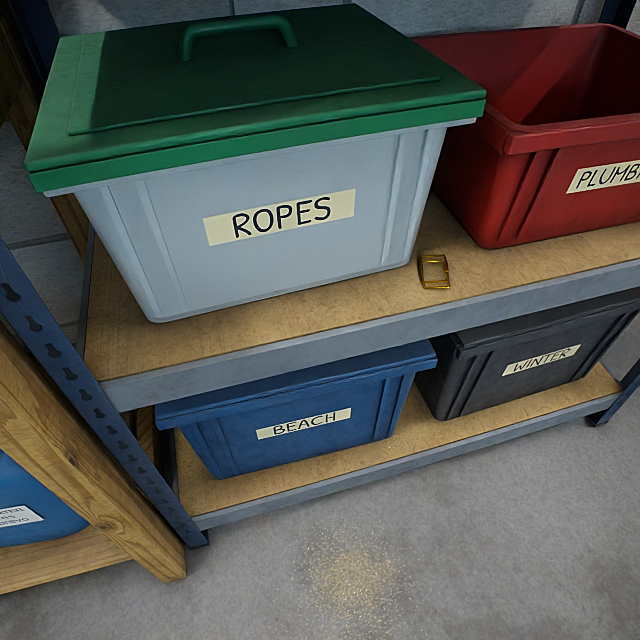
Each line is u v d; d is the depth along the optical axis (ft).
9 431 1.334
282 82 1.380
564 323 2.385
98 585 2.761
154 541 2.297
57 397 1.559
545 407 3.095
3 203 2.494
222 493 2.726
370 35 1.693
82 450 1.669
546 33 2.357
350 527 2.992
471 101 1.375
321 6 2.042
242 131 1.220
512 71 2.453
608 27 2.397
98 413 1.642
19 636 2.570
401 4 2.342
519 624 2.596
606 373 3.276
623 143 1.724
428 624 2.609
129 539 2.135
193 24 1.471
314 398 2.290
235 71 1.451
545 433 3.430
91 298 1.864
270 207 1.495
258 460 2.687
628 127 1.611
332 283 1.905
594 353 2.882
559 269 1.949
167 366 1.634
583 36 2.418
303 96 1.313
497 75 2.447
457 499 3.105
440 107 1.356
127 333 1.732
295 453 2.747
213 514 2.648
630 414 3.524
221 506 2.673
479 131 1.700
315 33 1.717
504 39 2.324
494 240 1.984
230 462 2.568
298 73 1.430
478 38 2.287
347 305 1.818
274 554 2.883
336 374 2.135
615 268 1.960
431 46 2.256
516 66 2.440
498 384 2.822
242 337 1.712
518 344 2.481
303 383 2.104
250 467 2.735
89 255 2.063
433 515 3.035
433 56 1.566
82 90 1.374
